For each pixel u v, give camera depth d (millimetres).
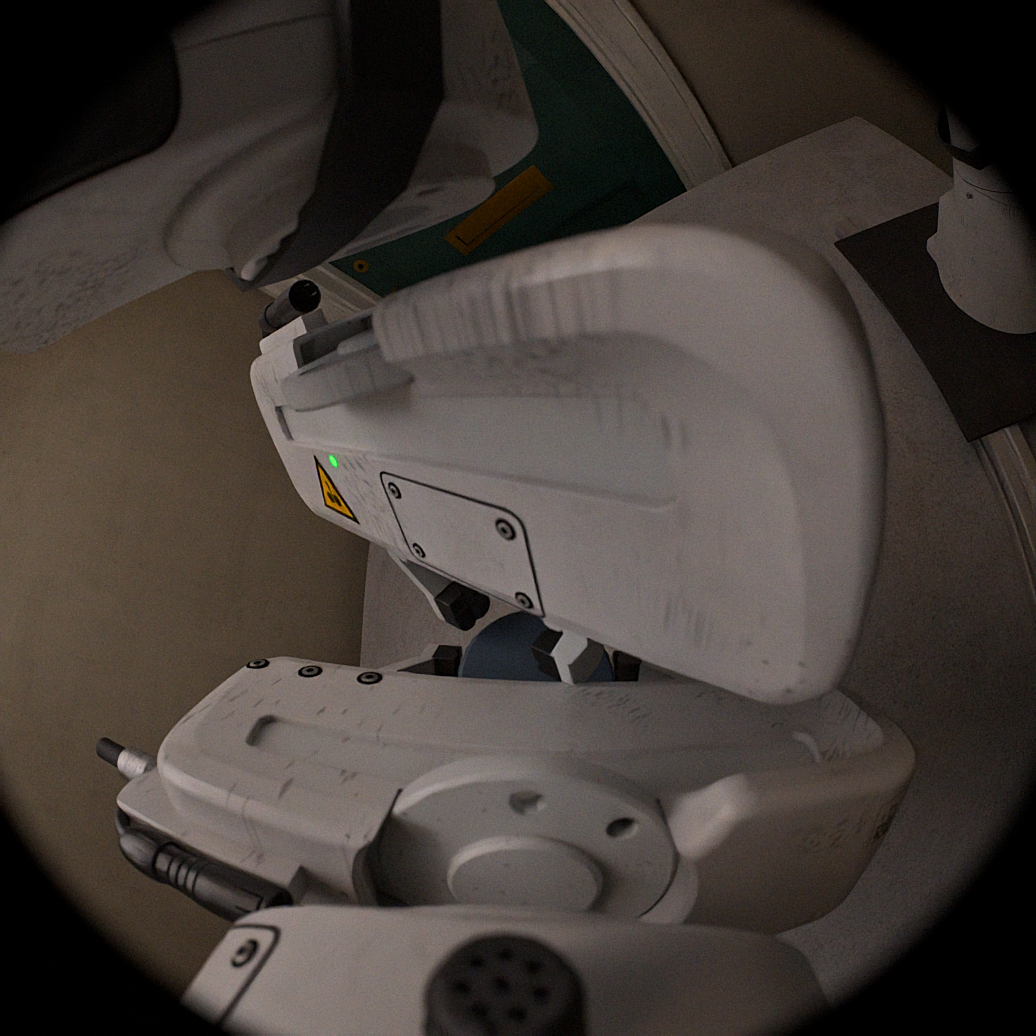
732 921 55
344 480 124
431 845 66
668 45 434
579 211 880
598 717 103
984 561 222
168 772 63
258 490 814
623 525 60
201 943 359
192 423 723
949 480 262
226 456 772
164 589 601
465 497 83
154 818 58
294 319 122
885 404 323
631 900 64
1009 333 196
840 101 438
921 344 268
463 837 65
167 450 667
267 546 797
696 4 343
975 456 245
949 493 261
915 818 192
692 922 55
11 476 395
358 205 55
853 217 340
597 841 63
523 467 71
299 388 75
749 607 51
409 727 97
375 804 67
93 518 520
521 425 65
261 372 125
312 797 66
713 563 52
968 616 223
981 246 168
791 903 53
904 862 179
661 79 494
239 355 846
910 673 248
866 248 320
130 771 70
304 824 60
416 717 102
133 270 53
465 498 83
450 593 157
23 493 412
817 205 416
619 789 63
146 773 71
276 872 56
